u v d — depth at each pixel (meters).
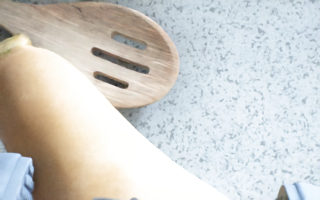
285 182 0.535
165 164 0.279
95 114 0.282
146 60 0.544
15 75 0.288
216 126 0.546
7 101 0.286
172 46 0.538
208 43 0.557
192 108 0.549
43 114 0.281
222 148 0.543
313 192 0.265
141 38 0.547
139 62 0.546
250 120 0.545
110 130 0.280
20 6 0.558
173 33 0.560
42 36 0.553
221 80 0.551
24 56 0.291
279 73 0.549
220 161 0.541
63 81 0.286
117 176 0.270
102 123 0.281
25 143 0.282
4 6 0.558
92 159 0.273
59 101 0.282
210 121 0.547
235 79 0.551
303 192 0.263
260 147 0.541
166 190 0.269
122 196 0.266
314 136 0.539
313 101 0.544
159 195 0.267
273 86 0.548
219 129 0.545
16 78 0.287
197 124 0.547
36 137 0.280
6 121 0.286
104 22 0.553
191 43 0.558
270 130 0.542
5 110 0.287
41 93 0.283
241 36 0.556
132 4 0.567
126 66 0.558
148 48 0.545
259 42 0.554
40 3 0.572
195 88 0.552
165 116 0.550
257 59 0.552
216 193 0.279
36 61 0.289
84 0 0.570
